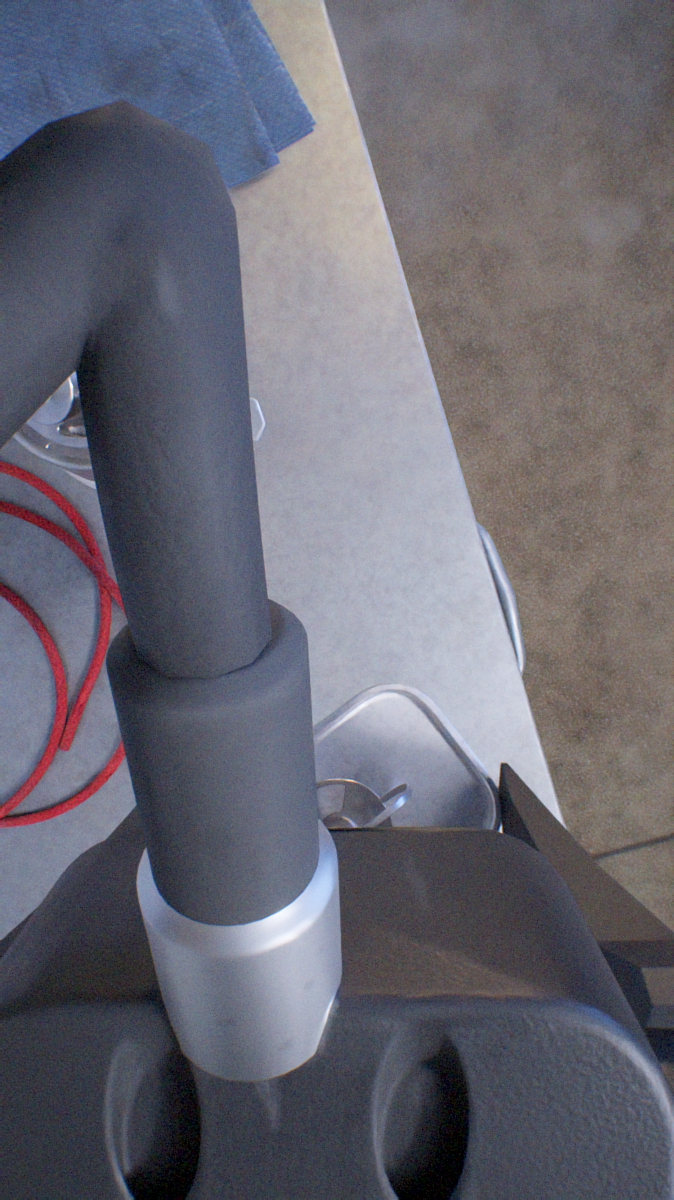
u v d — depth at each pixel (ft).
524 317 4.314
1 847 1.734
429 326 4.342
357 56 4.243
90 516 1.664
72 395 1.183
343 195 1.586
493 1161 0.168
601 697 4.466
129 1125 0.176
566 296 4.295
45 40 1.569
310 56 1.567
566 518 4.393
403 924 0.192
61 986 0.170
